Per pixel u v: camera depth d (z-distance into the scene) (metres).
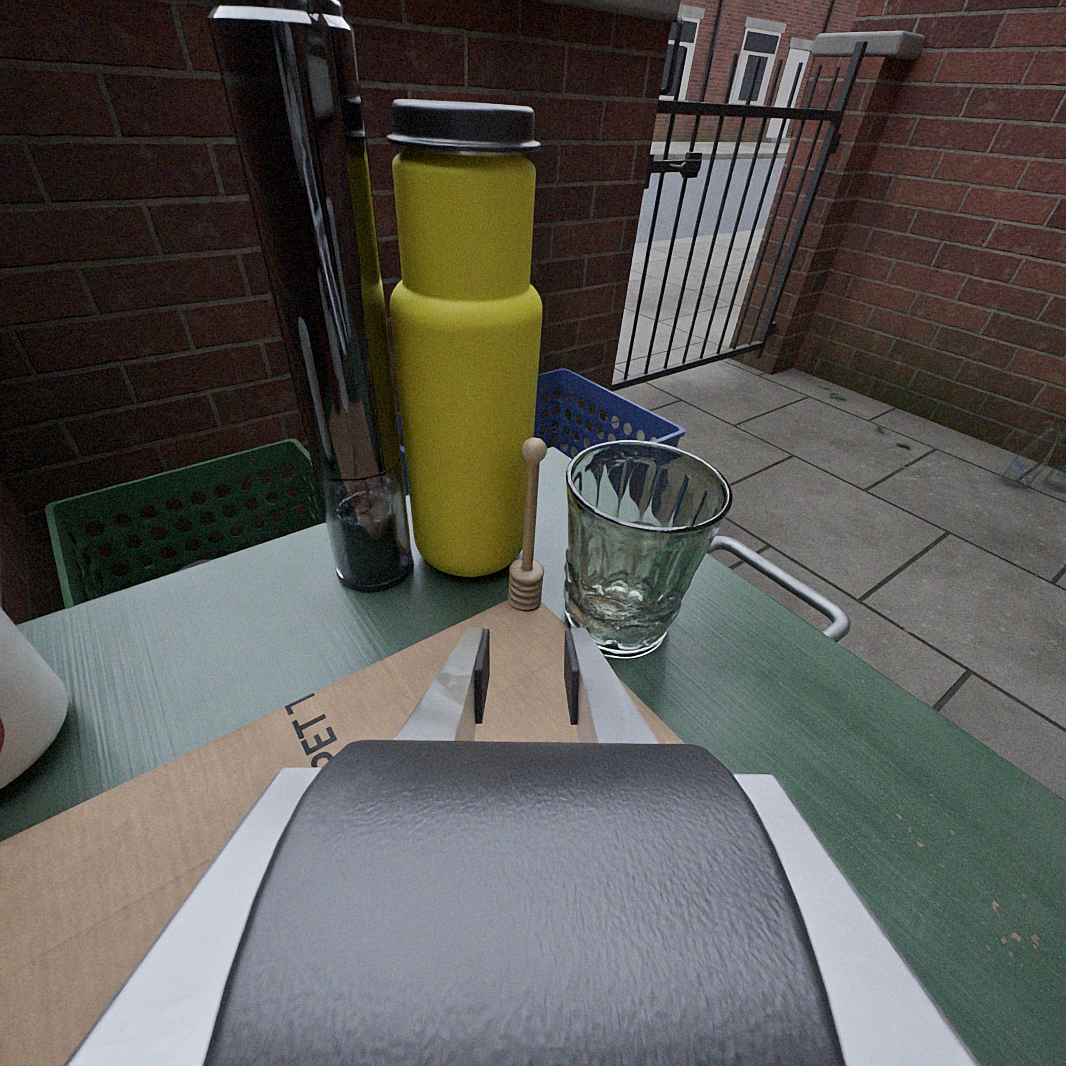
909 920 0.212
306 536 0.373
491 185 0.211
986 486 1.580
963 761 0.265
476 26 0.928
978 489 1.565
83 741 0.252
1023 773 0.262
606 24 1.051
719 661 0.306
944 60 1.560
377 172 0.962
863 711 0.284
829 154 1.710
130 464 0.989
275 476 1.038
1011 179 1.536
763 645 0.316
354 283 0.225
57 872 0.207
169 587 0.330
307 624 0.313
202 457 1.056
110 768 0.243
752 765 0.258
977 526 1.423
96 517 0.885
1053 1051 0.184
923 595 1.208
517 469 0.299
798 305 1.998
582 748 0.052
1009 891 0.221
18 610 0.733
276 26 0.171
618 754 0.050
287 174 0.196
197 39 0.746
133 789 0.233
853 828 0.238
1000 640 1.114
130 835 0.219
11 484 0.901
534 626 0.314
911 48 1.555
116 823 0.222
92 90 0.716
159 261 0.853
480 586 0.343
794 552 1.304
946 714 0.970
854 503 1.480
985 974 0.199
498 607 0.324
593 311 1.434
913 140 1.676
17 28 0.654
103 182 0.769
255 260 0.928
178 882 0.207
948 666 1.055
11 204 0.730
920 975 0.198
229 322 0.956
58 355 0.845
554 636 0.309
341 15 0.185
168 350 0.926
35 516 0.946
